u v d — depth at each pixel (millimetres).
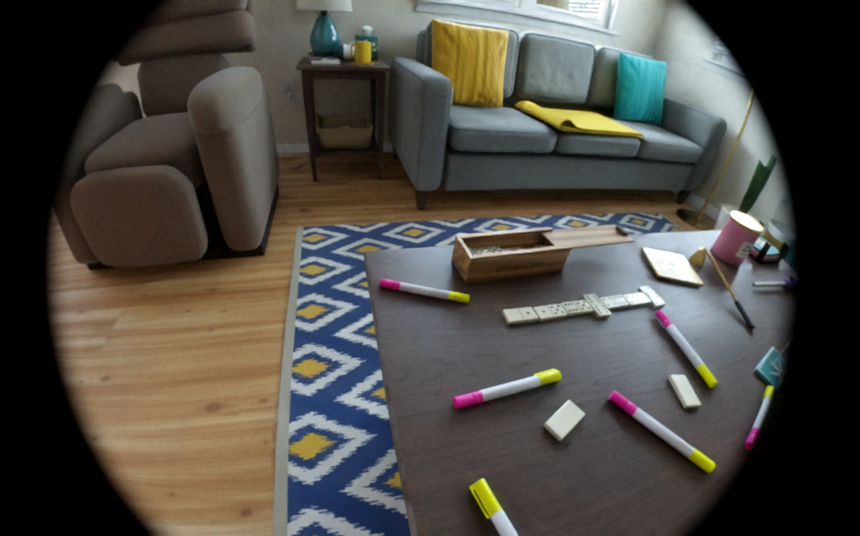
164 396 777
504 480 305
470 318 474
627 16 2027
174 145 962
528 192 1965
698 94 1947
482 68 1625
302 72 1485
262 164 1273
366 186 1841
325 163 2064
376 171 2023
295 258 1267
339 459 711
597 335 467
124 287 1062
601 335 467
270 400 810
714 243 695
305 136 2112
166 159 937
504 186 1657
